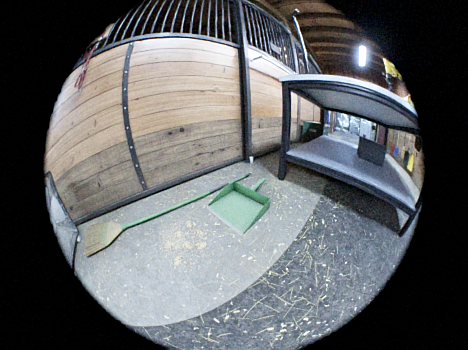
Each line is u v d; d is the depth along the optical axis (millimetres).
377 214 344
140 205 651
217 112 915
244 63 799
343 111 1158
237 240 468
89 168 365
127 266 250
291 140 1756
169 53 471
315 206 597
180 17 785
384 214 300
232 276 315
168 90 609
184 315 142
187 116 773
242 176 940
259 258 379
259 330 97
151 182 741
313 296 171
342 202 568
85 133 286
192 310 171
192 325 107
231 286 277
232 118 1029
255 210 628
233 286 277
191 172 944
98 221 405
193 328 95
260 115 1128
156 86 543
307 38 1451
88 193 370
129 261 279
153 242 418
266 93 1081
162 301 171
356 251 246
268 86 1066
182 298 209
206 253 407
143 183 694
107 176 489
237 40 703
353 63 1396
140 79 446
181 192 807
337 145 1024
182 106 720
